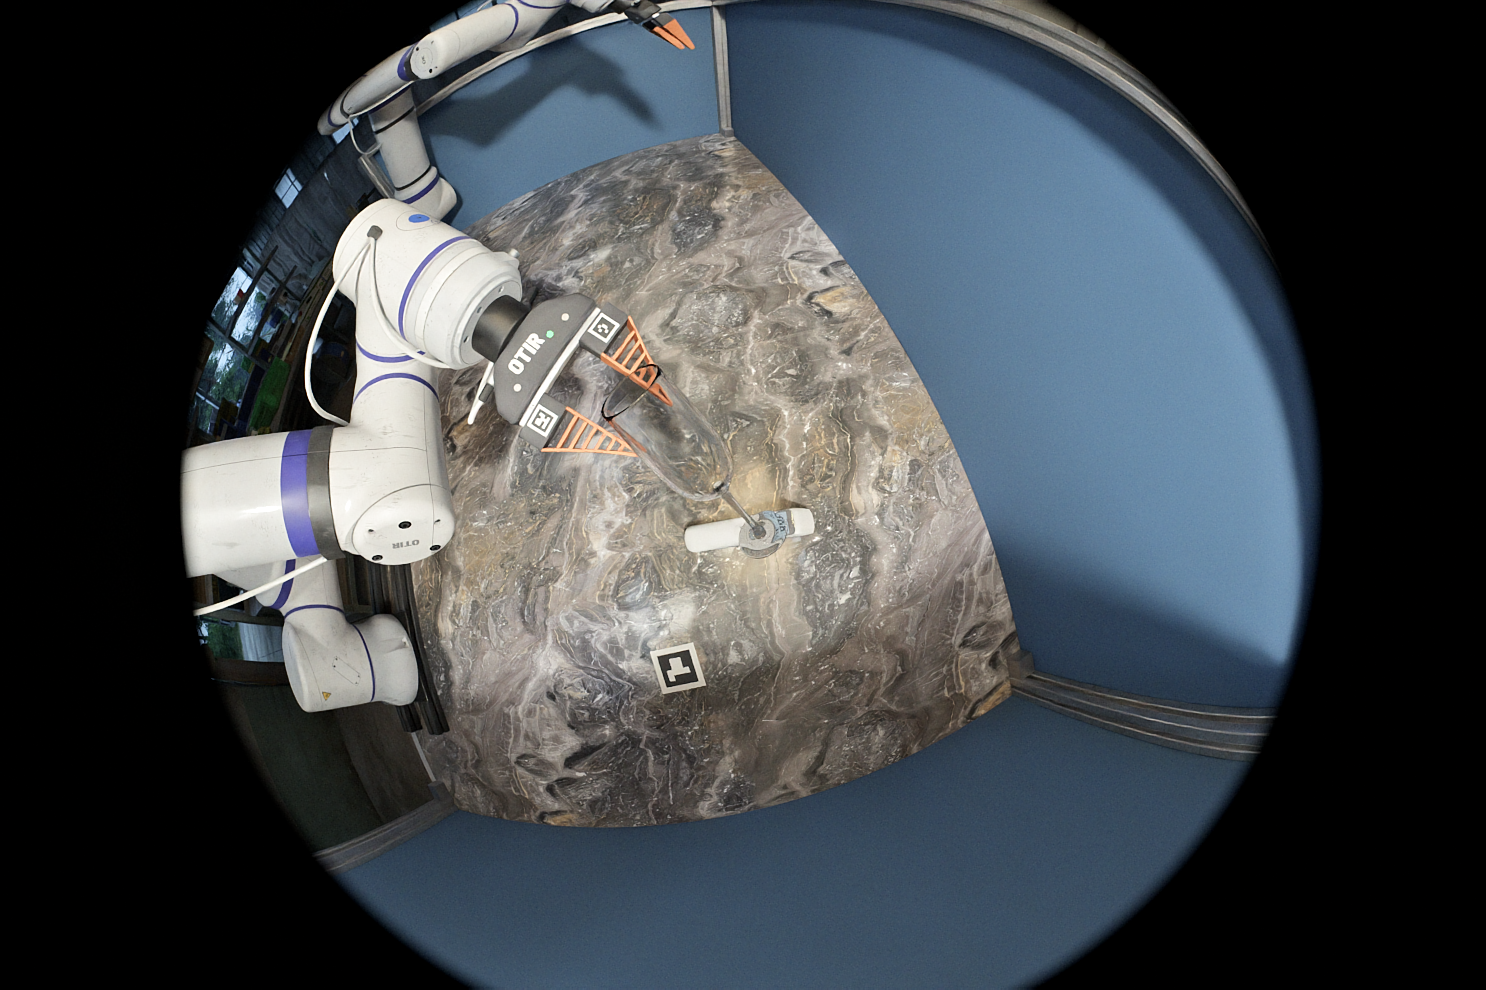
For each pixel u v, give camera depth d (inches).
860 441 21.74
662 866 11.36
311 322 25.76
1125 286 6.02
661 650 18.88
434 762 15.58
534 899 6.72
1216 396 3.57
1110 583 10.40
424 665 17.39
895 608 19.29
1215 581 4.16
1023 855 5.22
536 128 22.58
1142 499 8.18
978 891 4.71
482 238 29.64
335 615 10.72
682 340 23.71
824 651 18.80
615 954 4.10
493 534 20.52
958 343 17.51
